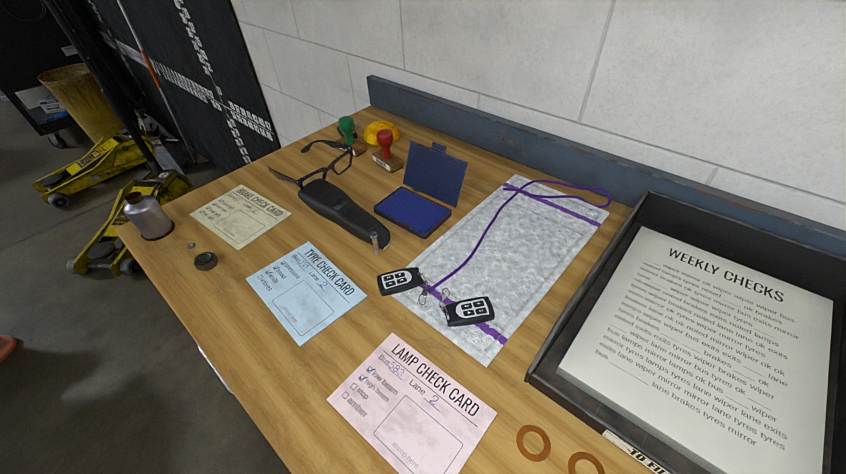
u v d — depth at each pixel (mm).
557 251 529
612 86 544
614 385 373
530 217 584
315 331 453
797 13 385
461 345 429
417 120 829
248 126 1622
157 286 521
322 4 878
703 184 521
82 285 1743
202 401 1320
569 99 598
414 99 799
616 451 348
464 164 564
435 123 795
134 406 1318
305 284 508
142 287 1718
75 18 2409
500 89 675
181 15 1453
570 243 540
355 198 646
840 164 425
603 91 556
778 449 326
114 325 1572
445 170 587
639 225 561
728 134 481
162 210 587
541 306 468
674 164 544
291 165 732
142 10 1737
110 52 2733
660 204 529
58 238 1995
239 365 428
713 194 505
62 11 1945
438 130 801
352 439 366
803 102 418
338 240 572
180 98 2121
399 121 847
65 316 1617
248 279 519
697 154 517
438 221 577
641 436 353
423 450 354
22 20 2233
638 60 504
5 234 2038
